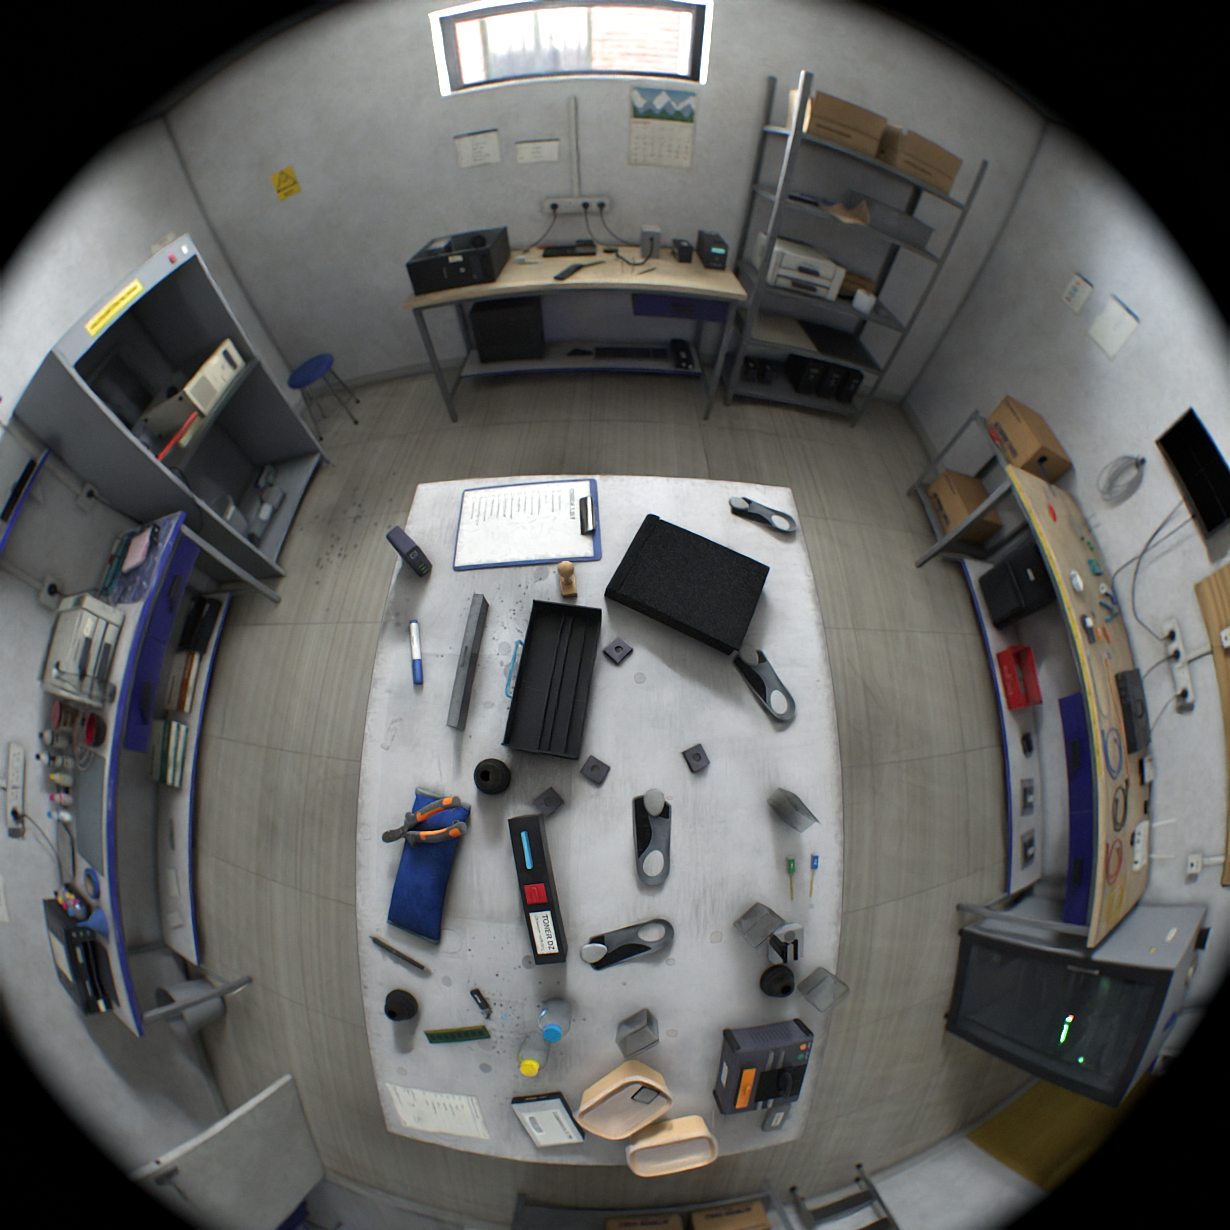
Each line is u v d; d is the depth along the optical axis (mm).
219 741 1420
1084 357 602
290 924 1169
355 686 1517
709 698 729
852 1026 1016
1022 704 1193
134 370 747
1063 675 1108
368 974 549
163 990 723
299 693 1506
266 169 553
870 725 1449
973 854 1227
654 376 2131
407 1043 499
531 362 1959
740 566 763
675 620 733
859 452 1960
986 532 1514
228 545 1368
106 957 397
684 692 733
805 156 775
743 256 1427
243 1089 740
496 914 604
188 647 1384
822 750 693
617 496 878
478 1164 777
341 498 1853
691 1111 448
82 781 607
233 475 1658
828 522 1773
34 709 516
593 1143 419
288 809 1339
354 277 1420
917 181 535
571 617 769
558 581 808
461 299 1295
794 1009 525
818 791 668
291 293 1374
